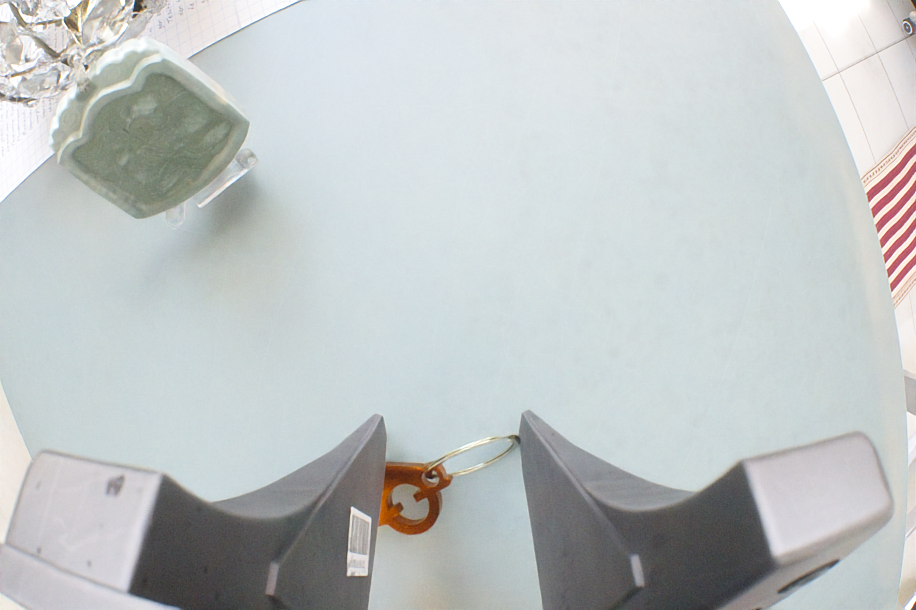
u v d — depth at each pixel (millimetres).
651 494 72
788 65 144
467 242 153
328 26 148
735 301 152
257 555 54
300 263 154
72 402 160
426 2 147
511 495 158
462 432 157
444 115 150
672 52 146
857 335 152
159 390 159
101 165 104
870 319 151
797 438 155
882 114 934
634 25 146
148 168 117
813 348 153
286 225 153
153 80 94
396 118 150
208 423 159
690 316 153
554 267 153
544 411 156
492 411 156
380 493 137
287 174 152
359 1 147
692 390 155
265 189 153
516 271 153
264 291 155
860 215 148
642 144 149
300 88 150
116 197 115
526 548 160
